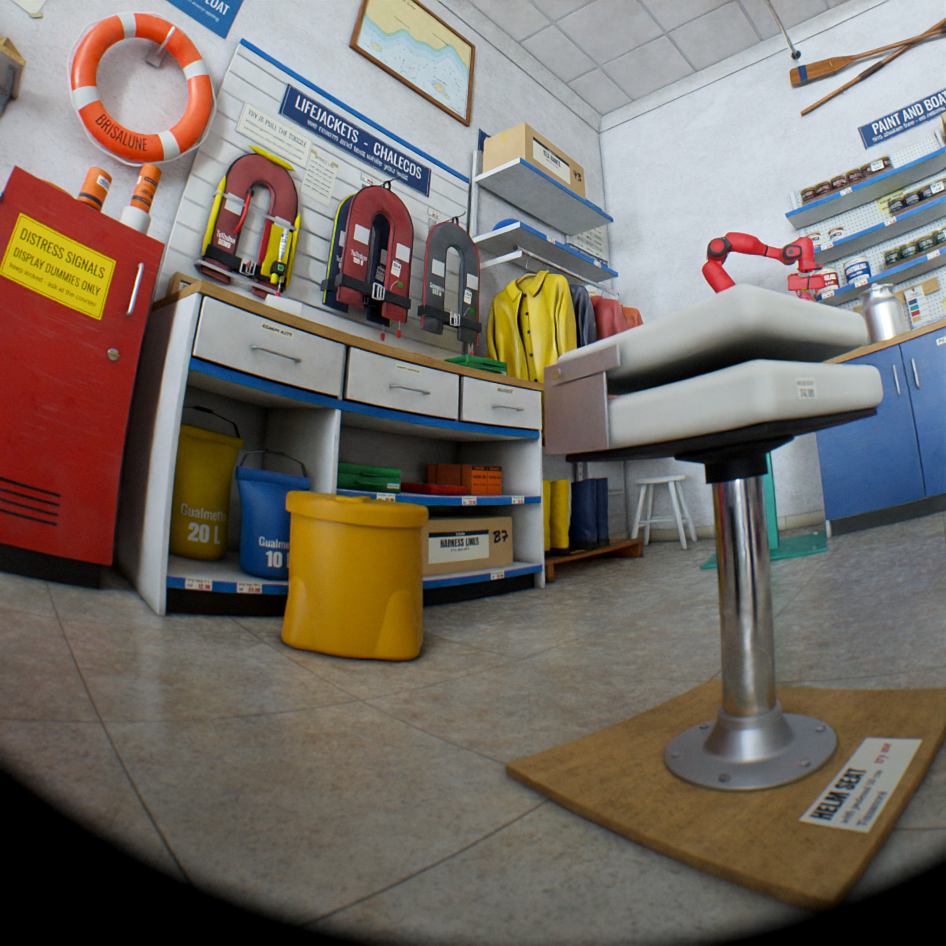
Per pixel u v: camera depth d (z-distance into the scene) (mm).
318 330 1460
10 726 181
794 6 3770
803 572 1314
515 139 3162
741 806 246
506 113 3756
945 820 142
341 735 425
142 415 1162
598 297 2886
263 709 448
